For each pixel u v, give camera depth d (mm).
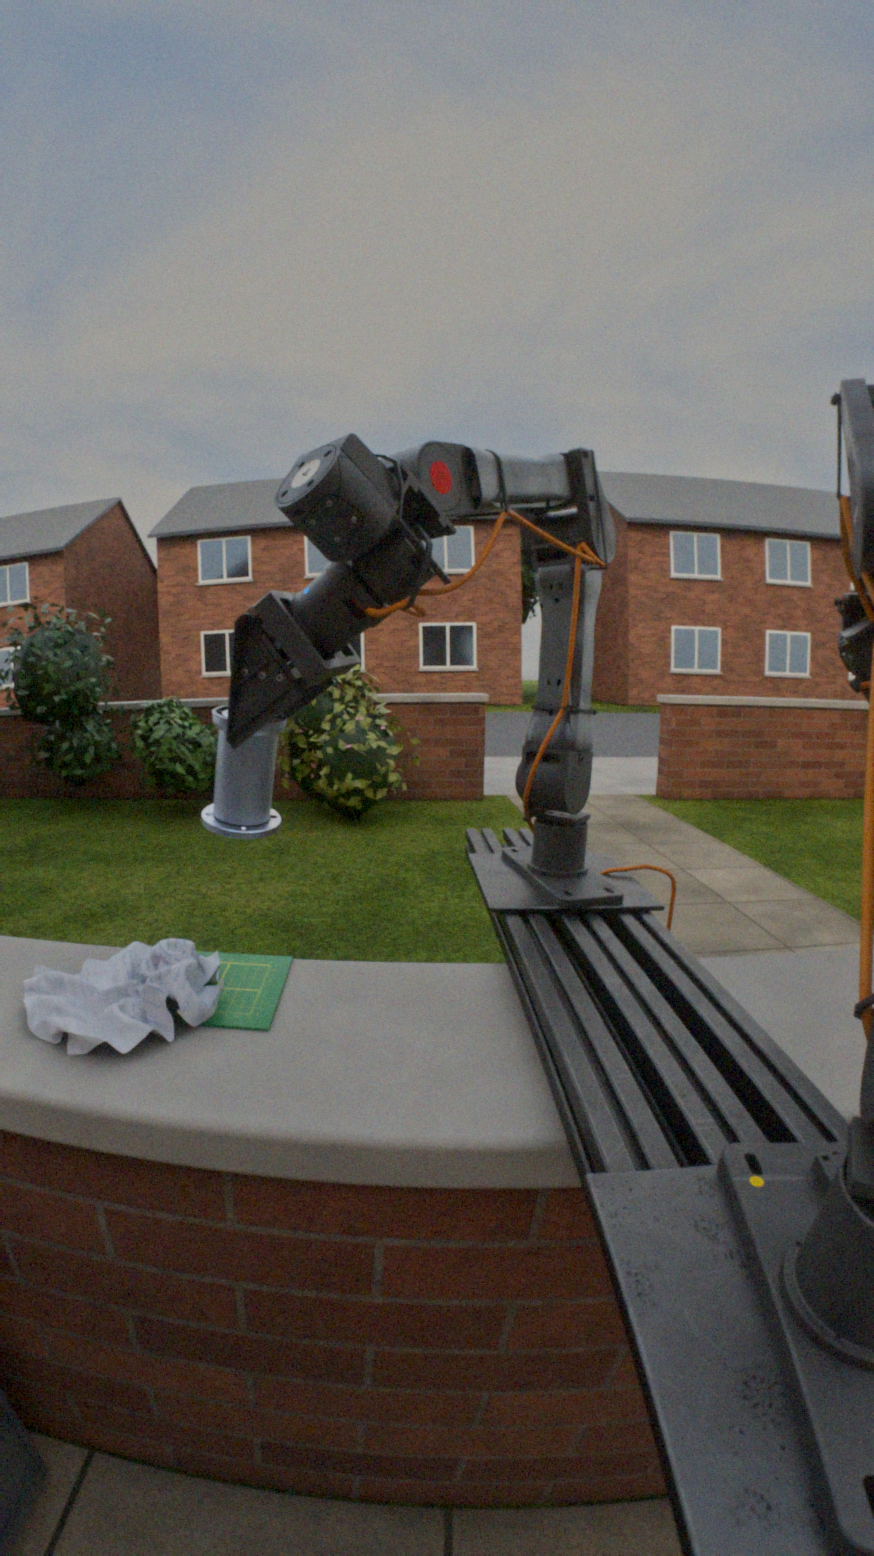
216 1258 416
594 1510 418
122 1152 383
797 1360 125
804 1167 207
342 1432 448
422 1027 468
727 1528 88
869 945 190
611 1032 410
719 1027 352
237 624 452
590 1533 392
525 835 857
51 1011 478
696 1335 154
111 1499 474
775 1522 84
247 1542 431
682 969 450
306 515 383
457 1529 429
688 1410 128
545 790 609
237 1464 494
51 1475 495
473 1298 383
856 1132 152
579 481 537
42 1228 446
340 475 366
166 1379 470
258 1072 420
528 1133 336
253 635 462
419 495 419
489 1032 452
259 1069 424
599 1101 304
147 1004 472
